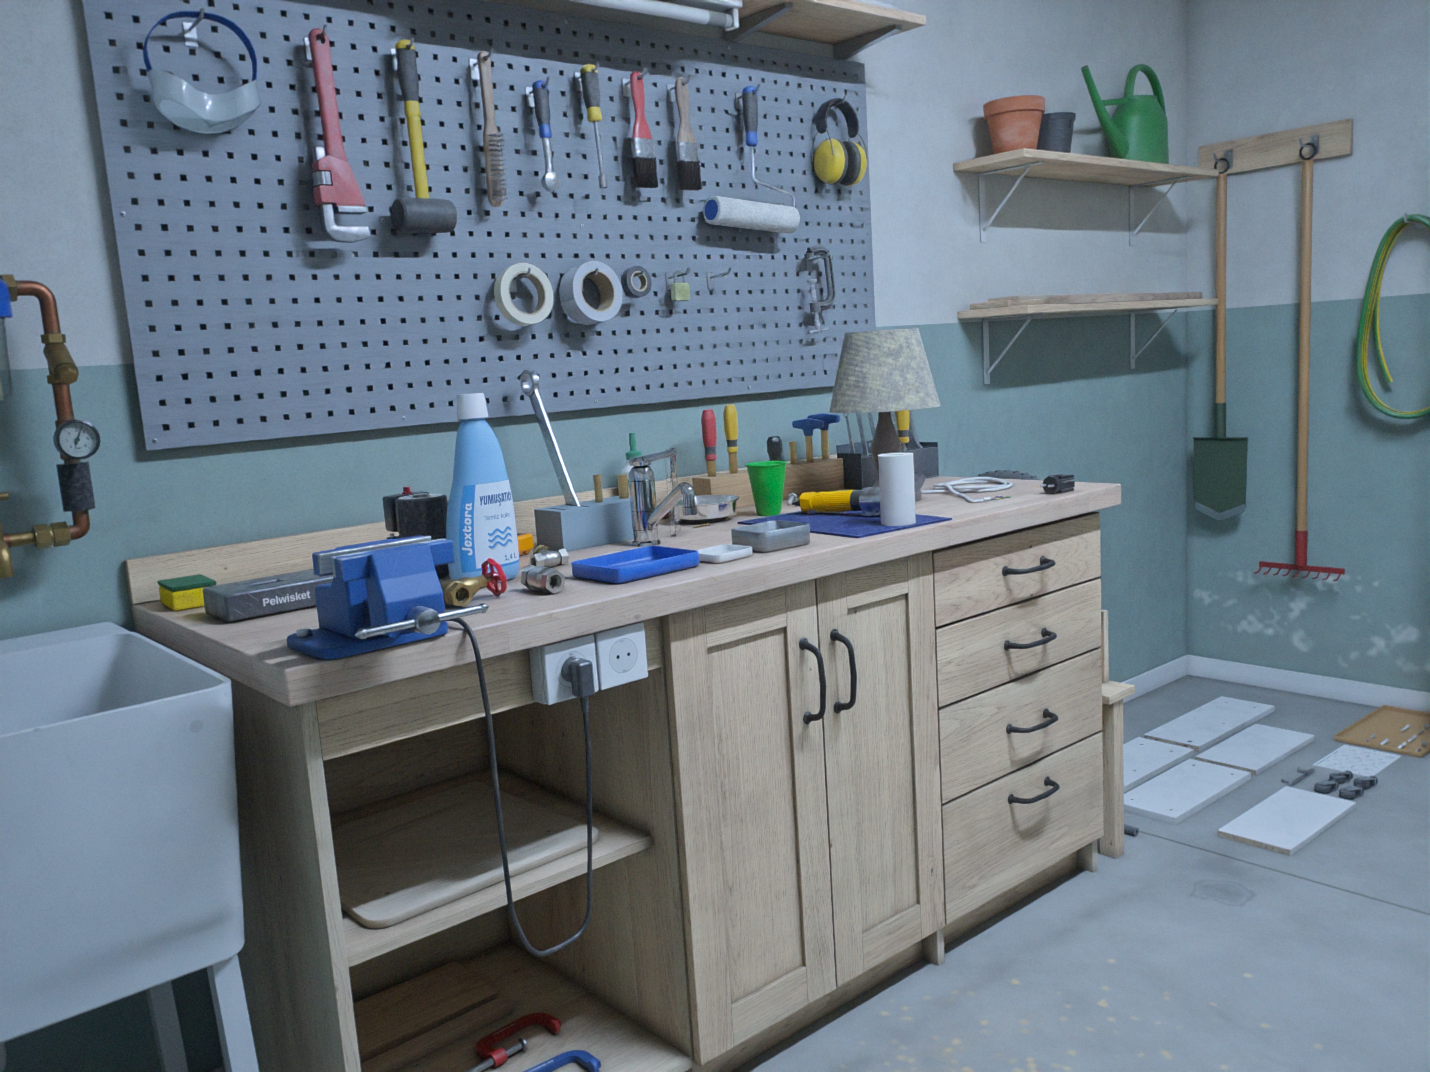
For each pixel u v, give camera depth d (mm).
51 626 1754
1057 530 2387
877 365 2319
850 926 2063
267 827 1565
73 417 1681
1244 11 3596
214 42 1817
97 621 1795
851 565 1943
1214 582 3952
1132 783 3092
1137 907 2453
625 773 1882
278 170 1897
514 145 2173
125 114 1744
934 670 2160
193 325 1831
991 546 2245
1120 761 2662
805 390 2750
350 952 1536
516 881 1716
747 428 2640
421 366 2087
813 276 2707
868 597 2024
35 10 1677
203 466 1878
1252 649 3887
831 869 2019
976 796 2278
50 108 1699
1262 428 3750
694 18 2239
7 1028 1255
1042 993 2155
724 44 2480
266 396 1913
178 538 1862
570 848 1798
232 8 1831
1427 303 3340
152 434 1804
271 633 1535
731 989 1894
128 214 1758
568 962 2122
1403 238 3361
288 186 1909
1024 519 2255
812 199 2685
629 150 2343
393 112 2015
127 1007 1869
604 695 1894
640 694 1816
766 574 1817
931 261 3010
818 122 2634
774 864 1936
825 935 2022
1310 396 3622
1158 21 3624
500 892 1683
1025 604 2334
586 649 1619
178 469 1854
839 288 2766
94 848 1288
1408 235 3350
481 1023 1985
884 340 2321
